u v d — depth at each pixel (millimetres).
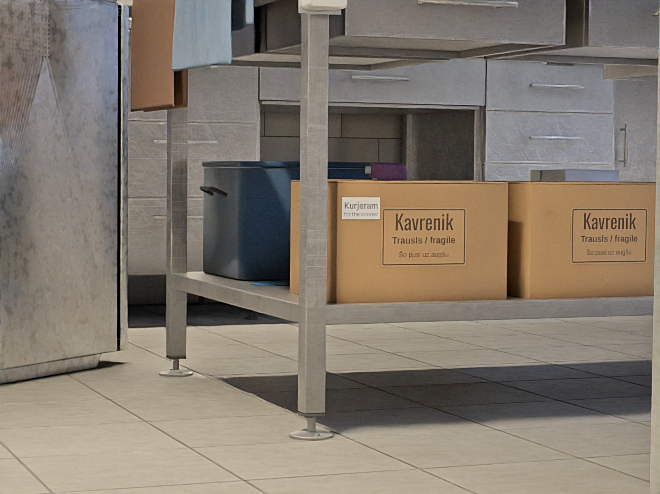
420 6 2873
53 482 2425
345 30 2821
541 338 4568
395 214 2908
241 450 2714
